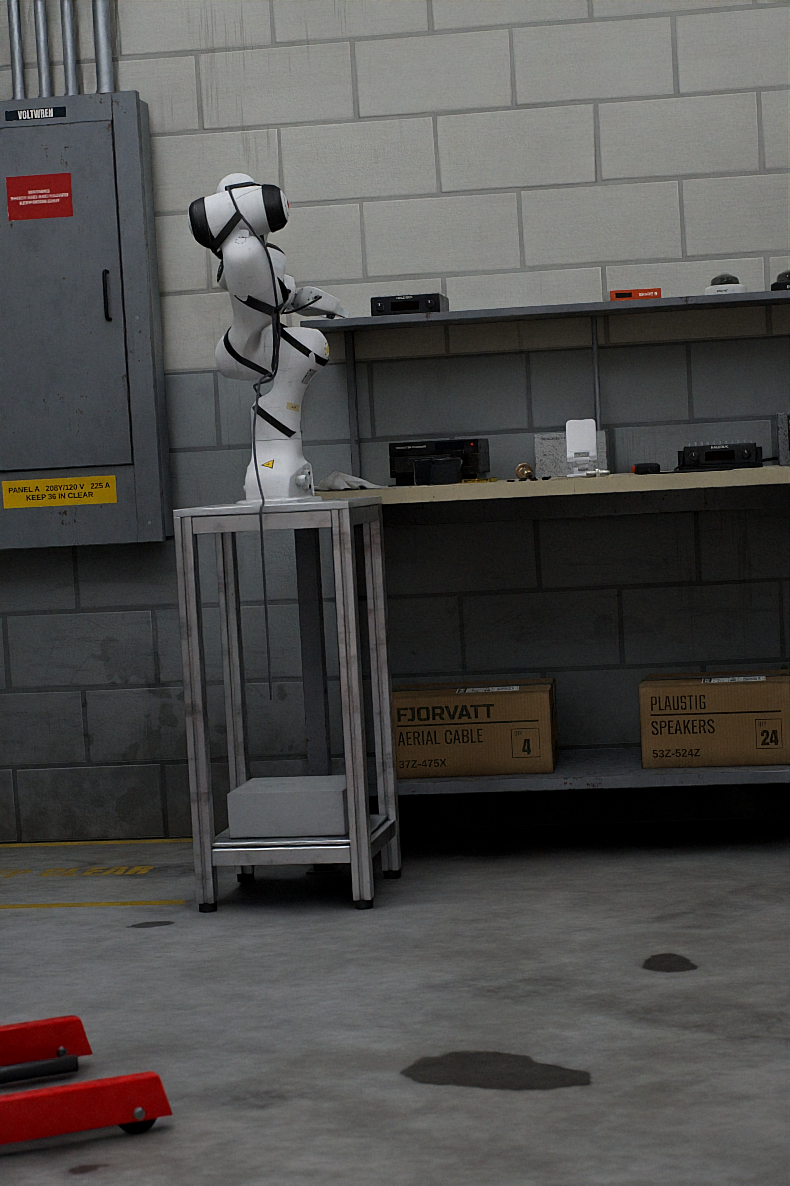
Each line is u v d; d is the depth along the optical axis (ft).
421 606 19.642
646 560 19.342
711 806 19.398
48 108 19.291
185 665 16.553
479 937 15.294
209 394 19.788
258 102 19.558
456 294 19.426
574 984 13.805
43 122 19.307
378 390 19.574
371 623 17.470
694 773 17.731
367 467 19.632
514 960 14.545
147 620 19.996
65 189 19.276
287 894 17.193
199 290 19.746
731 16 18.951
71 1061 12.263
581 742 19.524
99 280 19.286
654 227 19.153
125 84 19.716
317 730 17.946
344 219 19.520
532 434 19.411
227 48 19.574
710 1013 12.927
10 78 19.858
